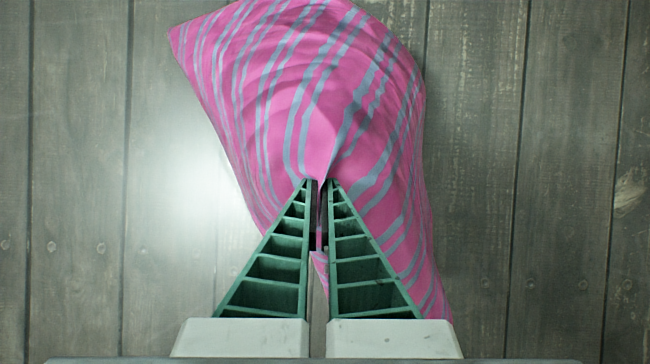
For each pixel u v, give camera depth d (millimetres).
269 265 106
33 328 408
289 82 178
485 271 396
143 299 404
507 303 397
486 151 391
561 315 396
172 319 404
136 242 402
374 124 165
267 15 248
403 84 219
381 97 184
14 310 407
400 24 388
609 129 388
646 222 391
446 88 389
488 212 393
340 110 152
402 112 201
